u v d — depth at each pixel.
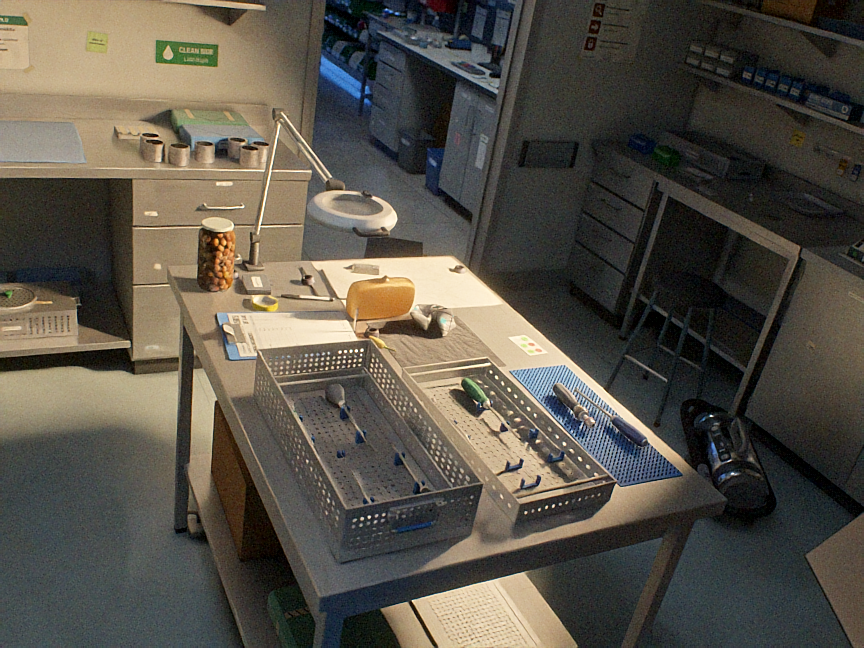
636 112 4.574
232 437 2.248
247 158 3.096
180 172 2.979
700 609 2.724
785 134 4.196
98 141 3.093
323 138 6.991
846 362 3.244
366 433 1.697
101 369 3.394
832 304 3.280
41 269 3.481
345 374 1.825
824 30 3.617
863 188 3.834
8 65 3.124
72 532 2.574
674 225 4.334
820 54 3.975
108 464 2.884
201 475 2.485
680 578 2.842
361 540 1.366
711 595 2.792
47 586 2.372
